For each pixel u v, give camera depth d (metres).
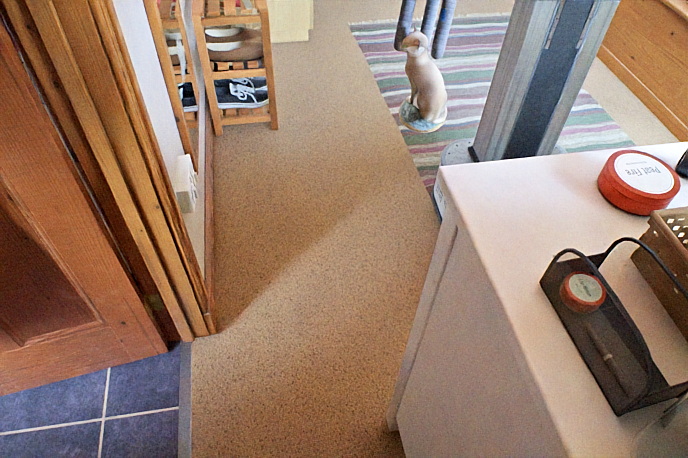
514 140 1.573
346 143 2.148
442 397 0.826
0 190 0.877
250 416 1.351
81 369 1.375
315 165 2.046
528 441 0.529
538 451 0.509
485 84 2.502
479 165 0.649
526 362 0.467
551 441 0.436
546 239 0.567
